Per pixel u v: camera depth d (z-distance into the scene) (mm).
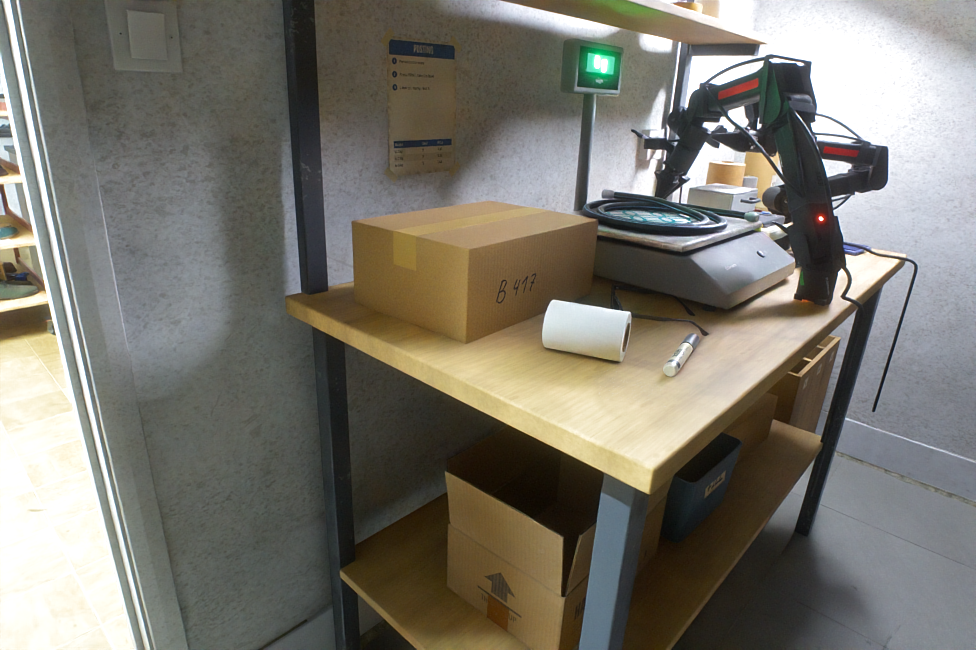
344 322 871
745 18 1993
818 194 1040
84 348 791
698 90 1301
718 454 1385
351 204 1045
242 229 911
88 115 723
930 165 1821
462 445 1475
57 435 2121
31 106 679
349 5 938
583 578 945
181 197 832
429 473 1410
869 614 1486
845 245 1484
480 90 1195
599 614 682
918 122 1816
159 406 890
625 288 977
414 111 1087
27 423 2187
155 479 916
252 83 861
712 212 1265
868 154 1537
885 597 1541
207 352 924
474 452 1080
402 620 1043
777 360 798
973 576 1618
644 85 1638
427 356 767
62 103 689
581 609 977
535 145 1367
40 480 1871
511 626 1016
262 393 1016
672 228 1049
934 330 1915
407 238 832
